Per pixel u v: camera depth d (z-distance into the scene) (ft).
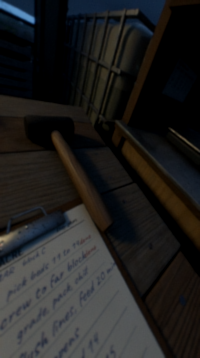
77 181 0.734
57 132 0.989
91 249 0.568
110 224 0.620
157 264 0.630
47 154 0.936
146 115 1.878
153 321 0.468
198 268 0.946
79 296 0.447
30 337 0.355
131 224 0.746
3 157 0.782
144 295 0.528
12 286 0.411
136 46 1.538
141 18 1.304
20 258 0.467
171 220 1.184
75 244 0.561
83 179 0.740
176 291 0.572
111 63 1.615
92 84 2.062
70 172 0.776
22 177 0.726
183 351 0.444
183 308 0.535
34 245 0.509
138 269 0.585
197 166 1.426
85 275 0.495
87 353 0.368
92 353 0.371
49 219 0.584
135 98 1.506
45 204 0.657
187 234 1.070
